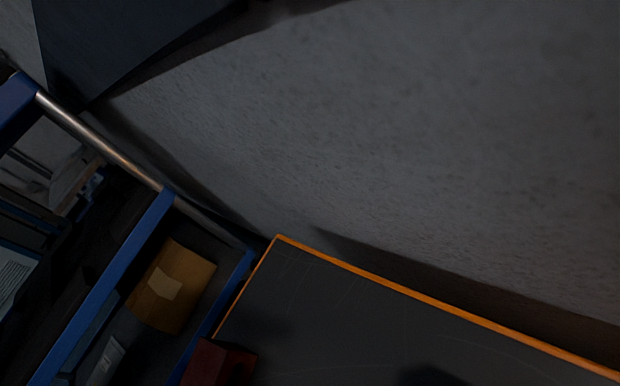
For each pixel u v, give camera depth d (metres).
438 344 0.208
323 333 0.264
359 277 0.283
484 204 0.161
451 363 0.195
